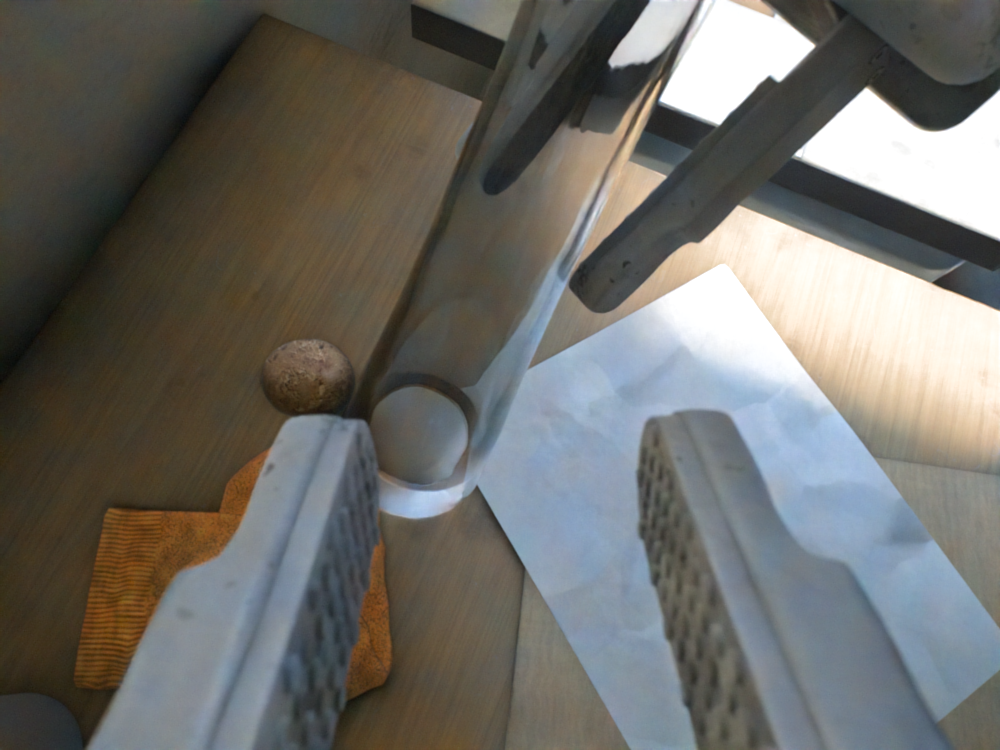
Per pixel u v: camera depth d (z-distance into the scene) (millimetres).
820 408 401
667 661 347
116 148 392
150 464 358
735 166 153
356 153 430
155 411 367
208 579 62
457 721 333
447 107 448
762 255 434
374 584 342
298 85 442
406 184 426
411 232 416
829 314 425
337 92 443
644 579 359
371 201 420
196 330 384
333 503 73
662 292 419
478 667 342
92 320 380
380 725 330
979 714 353
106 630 324
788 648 54
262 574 62
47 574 337
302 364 347
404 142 436
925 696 353
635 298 416
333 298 398
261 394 376
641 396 393
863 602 58
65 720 308
